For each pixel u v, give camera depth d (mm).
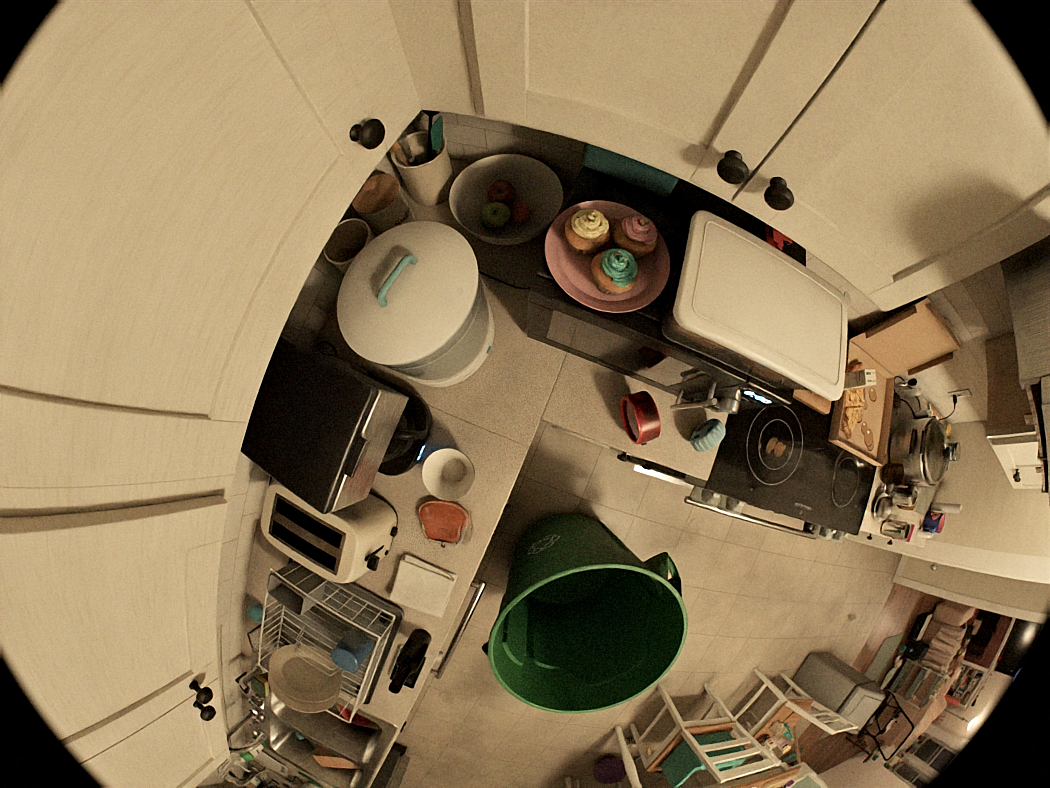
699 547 1514
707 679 1335
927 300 406
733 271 362
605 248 501
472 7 189
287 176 230
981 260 97
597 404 755
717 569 1483
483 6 186
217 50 93
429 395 769
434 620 677
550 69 254
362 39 211
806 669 1180
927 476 499
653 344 500
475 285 490
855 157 164
